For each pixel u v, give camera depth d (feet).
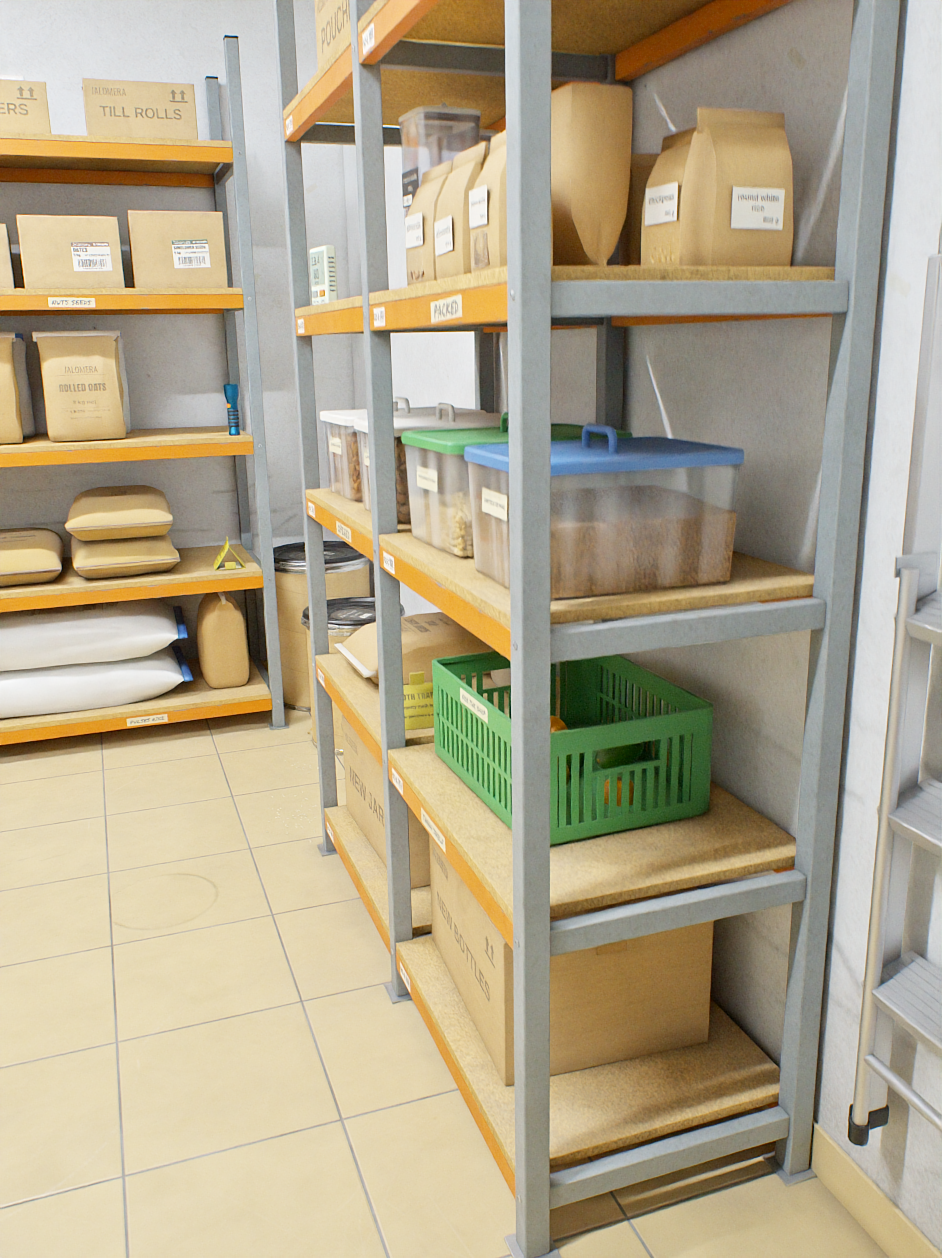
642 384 5.822
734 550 5.142
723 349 5.052
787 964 5.084
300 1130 5.359
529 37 3.326
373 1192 4.957
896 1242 4.487
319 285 7.028
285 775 9.811
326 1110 5.496
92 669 10.490
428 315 4.474
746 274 3.914
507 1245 4.645
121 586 10.155
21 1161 5.192
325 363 11.947
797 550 4.675
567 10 4.735
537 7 3.312
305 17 11.026
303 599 11.177
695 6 4.715
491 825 5.023
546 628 3.849
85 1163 5.171
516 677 3.917
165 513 10.316
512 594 3.866
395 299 4.911
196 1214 4.852
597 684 6.043
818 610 4.270
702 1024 5.324
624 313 3.678
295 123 6.569
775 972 5.189
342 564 11.131
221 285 9.945
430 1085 5.666
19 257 10.670
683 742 4.923
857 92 3.814
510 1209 4.844
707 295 3.769
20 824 8.905
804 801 4.559
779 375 4.666
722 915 4.486
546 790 4.016
